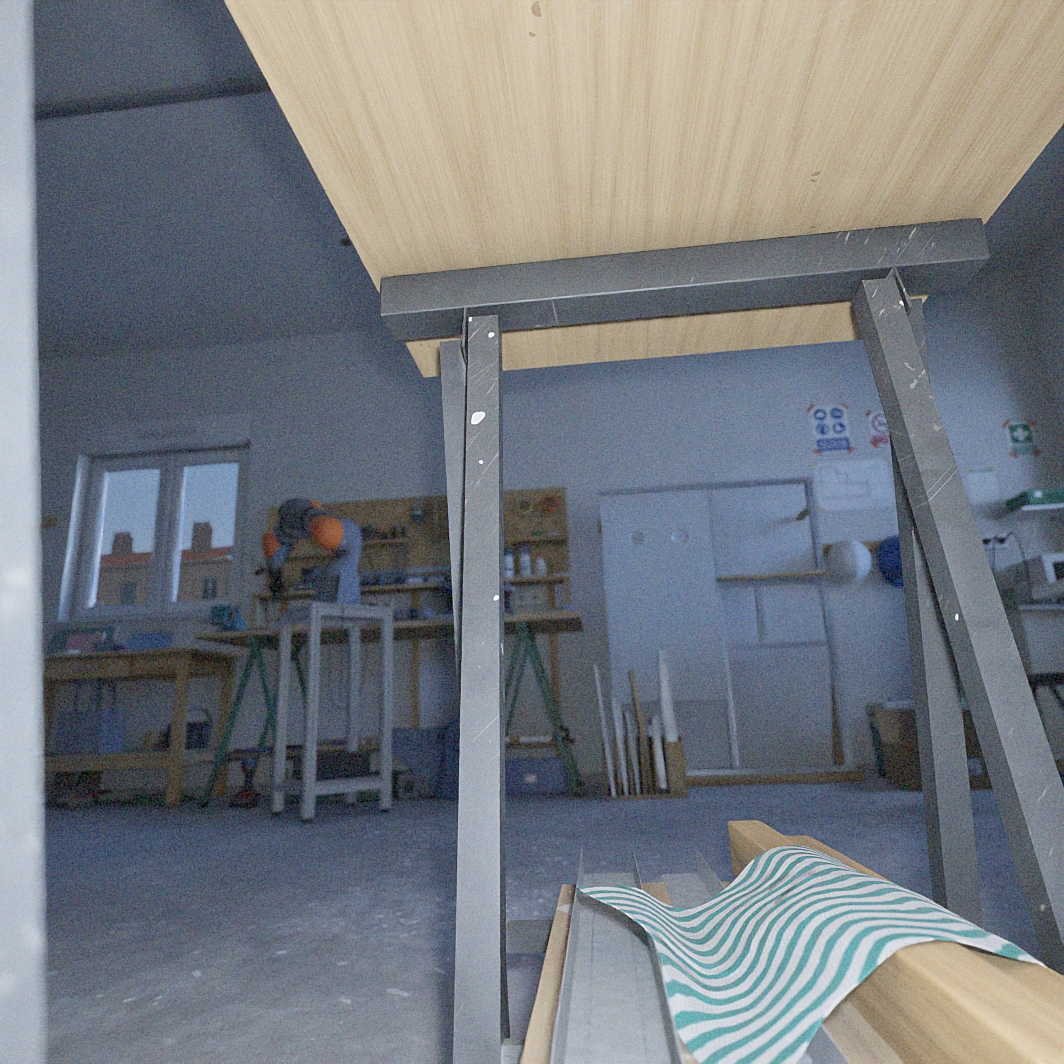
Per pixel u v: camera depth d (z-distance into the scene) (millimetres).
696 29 403
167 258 3925
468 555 493
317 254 3943
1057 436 4079
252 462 4576
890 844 1895
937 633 561
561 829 2368
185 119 3037
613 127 468
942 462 484
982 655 426
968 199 550
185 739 3669
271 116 3040
